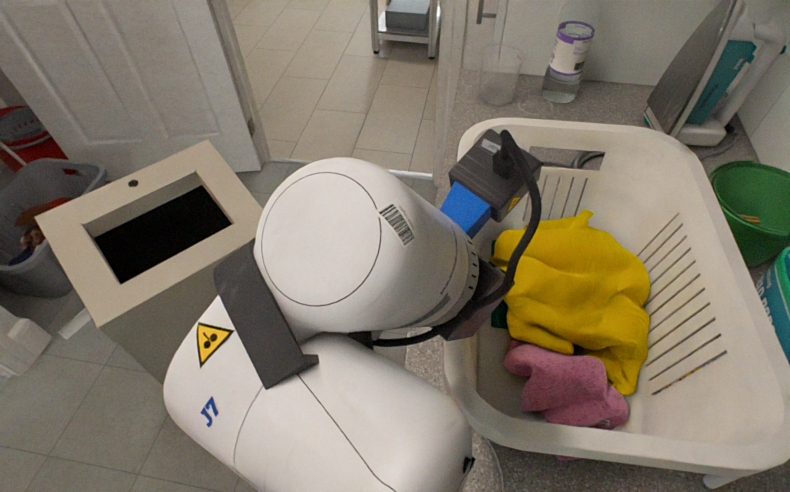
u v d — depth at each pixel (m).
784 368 0.424
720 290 0.504
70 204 1.001
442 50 1.652
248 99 2.026
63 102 1.884
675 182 0.623
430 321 0.259
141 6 1.616
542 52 1.070
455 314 0.286
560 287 0.600
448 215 0.291
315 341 0.196
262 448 0.174
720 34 0.762
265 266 0.189
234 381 0.183
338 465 0.162
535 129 0.663
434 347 0.661
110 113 1.932
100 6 1.606
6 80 2.148
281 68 2.850
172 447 1.436
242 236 1.019
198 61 1.786
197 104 1.933
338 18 3.267
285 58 2.926
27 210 1.807
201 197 1.187
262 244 0.191
